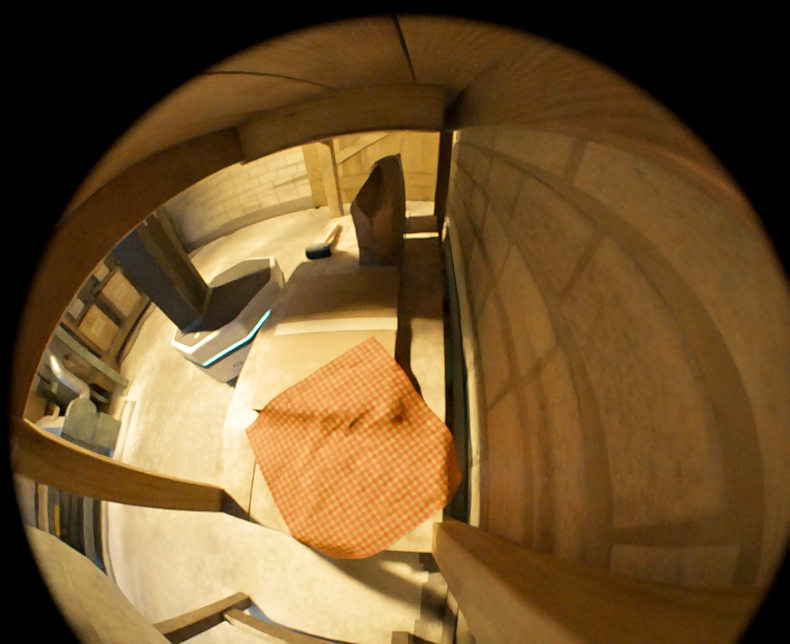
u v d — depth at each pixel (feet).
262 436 1.435
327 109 0.468
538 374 0.758
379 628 1.548
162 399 2.394
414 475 1.370
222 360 2.053
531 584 0.262
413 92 0.392
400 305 1.889
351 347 1.584
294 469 1.360
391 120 0.628
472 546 0.591
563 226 0.455
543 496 0.650
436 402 1.551
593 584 0.198
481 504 1.273
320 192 4.240
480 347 1.508
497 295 1.167
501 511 0.974
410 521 1.268
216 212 3.861
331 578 1.735
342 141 2.771
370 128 0.685
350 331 1.640
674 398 0.213
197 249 4.791
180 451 2.108
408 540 1.228
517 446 0.900
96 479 0.283
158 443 2.119
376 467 1.379
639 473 0.287
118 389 2.486
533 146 0.392
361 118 0.593
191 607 1.303
